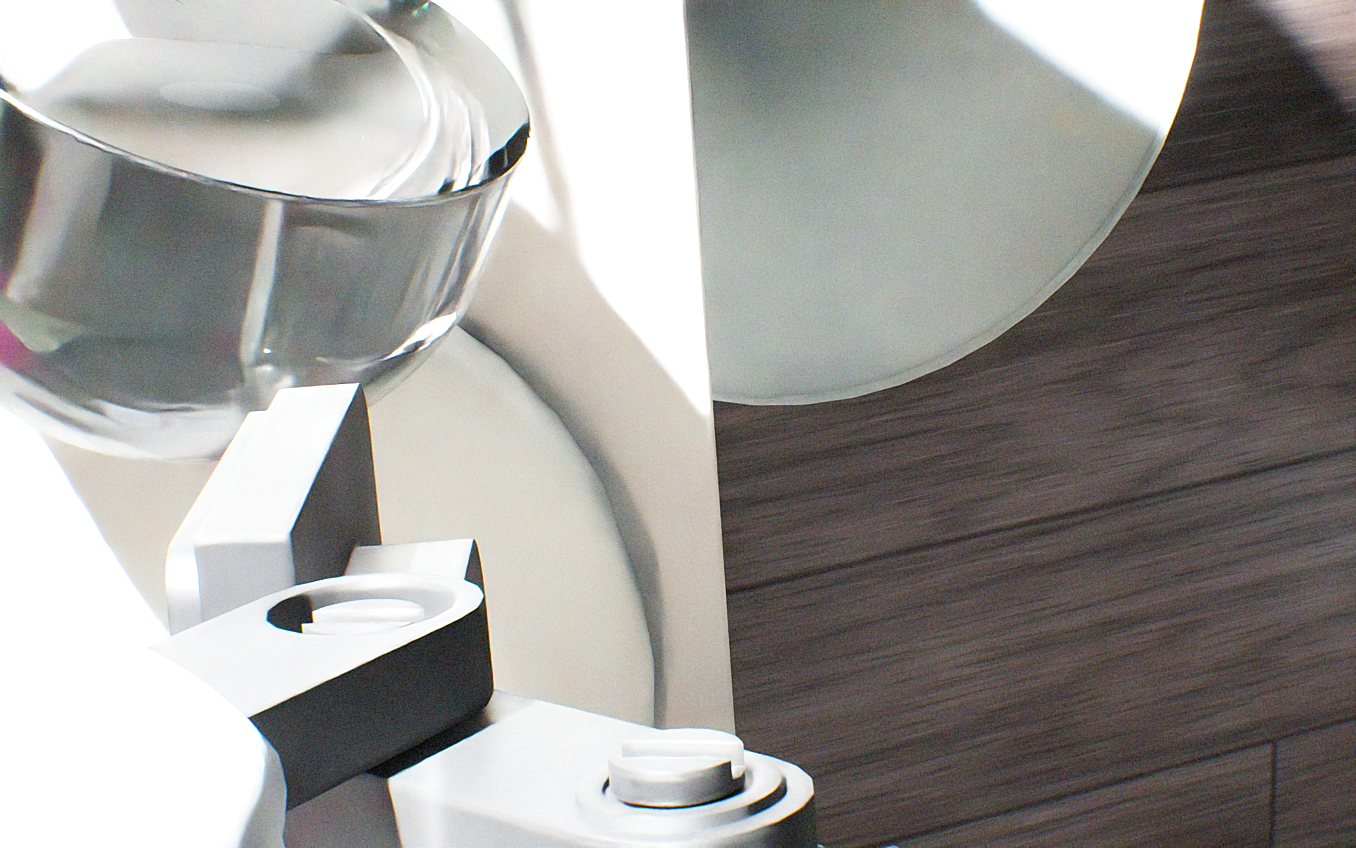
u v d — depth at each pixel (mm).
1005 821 1448
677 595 456
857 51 1145
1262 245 1380
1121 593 1423
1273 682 1476
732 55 1201
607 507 431
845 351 1002
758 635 1361
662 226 433
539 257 428
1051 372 1365
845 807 1412
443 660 142
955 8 1103
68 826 96
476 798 134
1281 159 1367
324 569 164
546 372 435
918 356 992
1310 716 1492
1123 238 1352
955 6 1103
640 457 445
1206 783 1484
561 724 143
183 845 101
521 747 141
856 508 1355
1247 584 1448
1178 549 1425
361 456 185
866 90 1127
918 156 1082
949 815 1435
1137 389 1384
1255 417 1414
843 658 1381
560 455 422
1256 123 1355
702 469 450
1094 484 1395
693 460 449
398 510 413
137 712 109
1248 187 1366
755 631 1360
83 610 401
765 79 1175
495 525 420
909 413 1346
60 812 97
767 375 985
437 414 411
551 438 422
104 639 120
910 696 1402
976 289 1011
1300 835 1519
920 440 1353
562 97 421
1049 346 1359
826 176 1105
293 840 144
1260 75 1347
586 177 426
